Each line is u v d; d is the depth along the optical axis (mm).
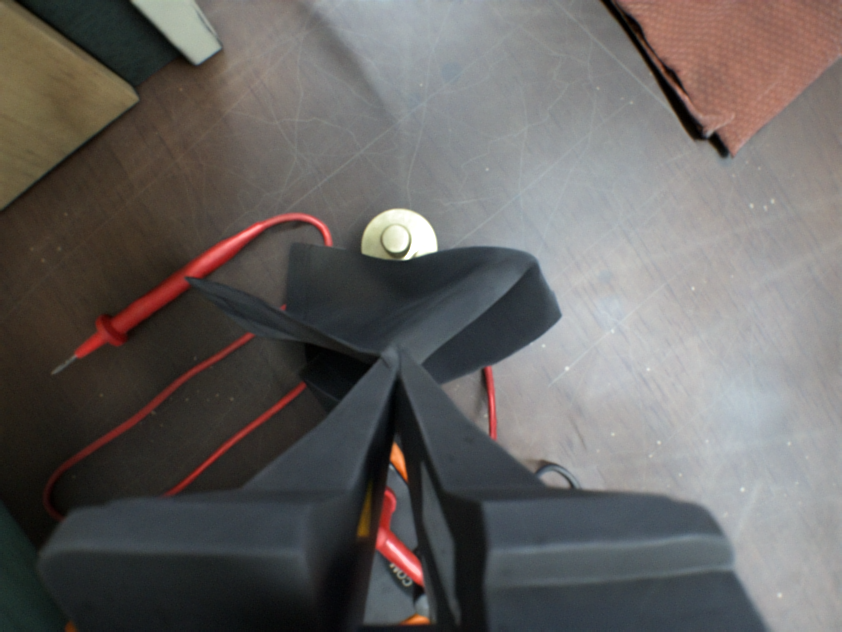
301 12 226
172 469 237
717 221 236
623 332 238
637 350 239
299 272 225
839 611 251
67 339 232
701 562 50
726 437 243
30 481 236
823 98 234
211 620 51
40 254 229
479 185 233
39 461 235
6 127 180
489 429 224
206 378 235
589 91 231
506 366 238
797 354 241
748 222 237
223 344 234
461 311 150
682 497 244
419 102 230
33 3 151
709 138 234
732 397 242
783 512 246
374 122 230
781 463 245
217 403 236
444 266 203
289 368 236
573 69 230
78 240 229
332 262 217
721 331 240
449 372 226
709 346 240
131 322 221
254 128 229
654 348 239
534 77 230
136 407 235
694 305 238
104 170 228
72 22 169
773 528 247
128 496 237
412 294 207
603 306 237
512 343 226
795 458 245
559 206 234
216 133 228
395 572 202
